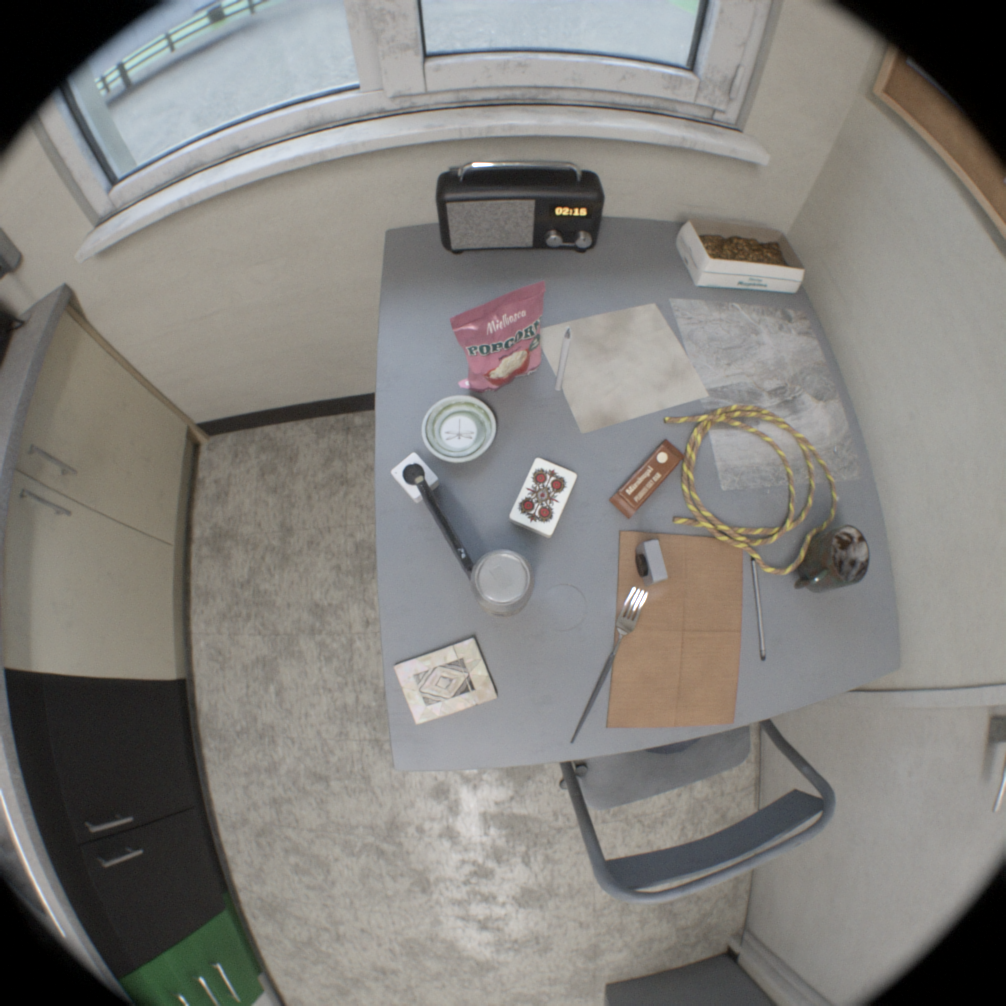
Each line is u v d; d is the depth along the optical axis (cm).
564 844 117.0
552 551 64.5
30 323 61.0
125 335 90.0
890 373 60.6
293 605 135.9
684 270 77.2
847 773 77.6
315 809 119.6
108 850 58.7
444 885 113.3
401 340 73.1
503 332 58.3
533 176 63.8
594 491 66.5
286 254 82.3
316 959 101.6
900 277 50.6
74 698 68.8
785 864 93.4
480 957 104.7
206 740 124.1
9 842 39.9
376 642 133.3
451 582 63.5
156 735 97.4
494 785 122.5
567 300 74.8
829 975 46.6
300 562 139.2
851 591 62.0
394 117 55.5
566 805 120.5
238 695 128.5
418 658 60.1
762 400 70.1
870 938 41.8
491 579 51.7
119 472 98.9
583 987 99.1
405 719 59.0
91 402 85.4
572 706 59.3
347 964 101.8
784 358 72.4
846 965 43.2
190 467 146.7
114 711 82.6
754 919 99.4
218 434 150.5
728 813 117.2
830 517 64.2
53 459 68.4
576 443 68.3
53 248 52.4
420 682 59.3
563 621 62.1
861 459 67.7
